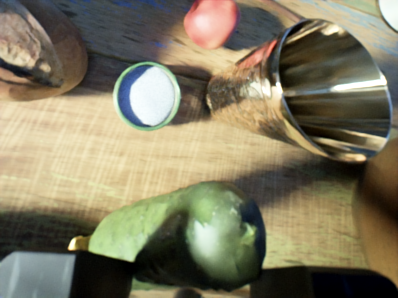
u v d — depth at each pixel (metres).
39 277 0.085
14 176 0.207
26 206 0.202
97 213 0.213
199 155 0.255
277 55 0.149
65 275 0.085
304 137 0.134
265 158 0.274
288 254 0.244
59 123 0.230
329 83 0.200
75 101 0.241
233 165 0.261
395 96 0.365
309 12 0.380
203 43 0.267
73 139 0.229
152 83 0.242
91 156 0.228
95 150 0.230
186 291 0.069
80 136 0.231
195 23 0.262
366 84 0.175
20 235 0.195
